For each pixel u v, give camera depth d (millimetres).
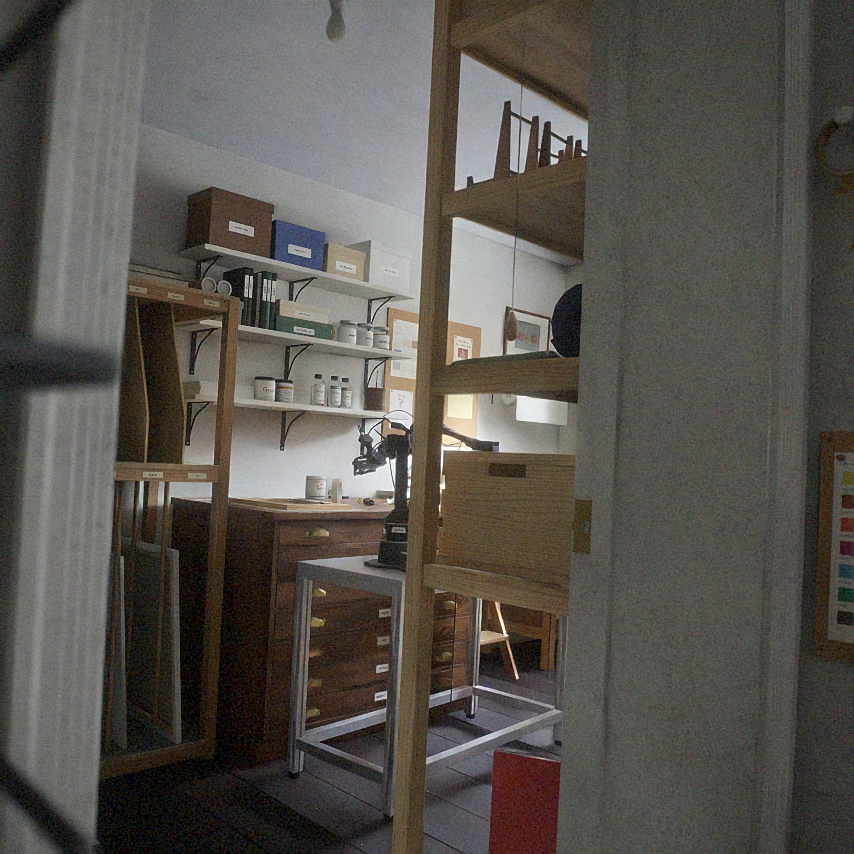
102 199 412
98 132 410
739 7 1084
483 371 1518
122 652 2638
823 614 1094
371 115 3081
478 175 3679
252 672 2837
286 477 3754
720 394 1073
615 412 1174
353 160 3567
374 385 4126
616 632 1161
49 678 392
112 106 415
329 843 2237
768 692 1008
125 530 3214
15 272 398
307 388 3835
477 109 2980
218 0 2319
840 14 1136
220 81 2845
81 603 407
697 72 1125
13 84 396
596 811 1150
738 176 1073
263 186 3656
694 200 1117
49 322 388
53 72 389
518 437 4934
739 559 1039
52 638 393
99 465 416
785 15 1045
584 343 1235
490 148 3351
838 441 1095
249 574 2889
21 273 396
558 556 1432
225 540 2845
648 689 1119
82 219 403
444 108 1632
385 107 3003
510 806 1758
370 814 2438
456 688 3370
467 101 2917
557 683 3144
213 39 2548
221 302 2833
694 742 1065
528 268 4995
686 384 1109
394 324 4201
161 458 2845
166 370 2861
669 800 1084
